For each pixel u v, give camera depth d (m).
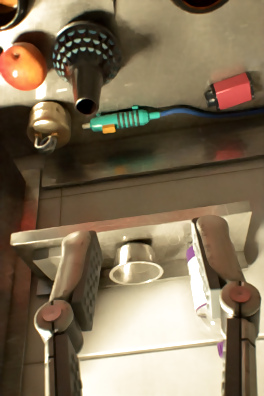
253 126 0.738
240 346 0.096
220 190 0.677
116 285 0.587
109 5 0.548
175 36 0.596
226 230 0.133
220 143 0.723
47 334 0.109
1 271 0.579
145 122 0.700
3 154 0.650
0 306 0.559
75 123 0.728
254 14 0.577
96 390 0.512
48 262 0.536
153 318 0.559
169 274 0.584
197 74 0.658
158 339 0.540
